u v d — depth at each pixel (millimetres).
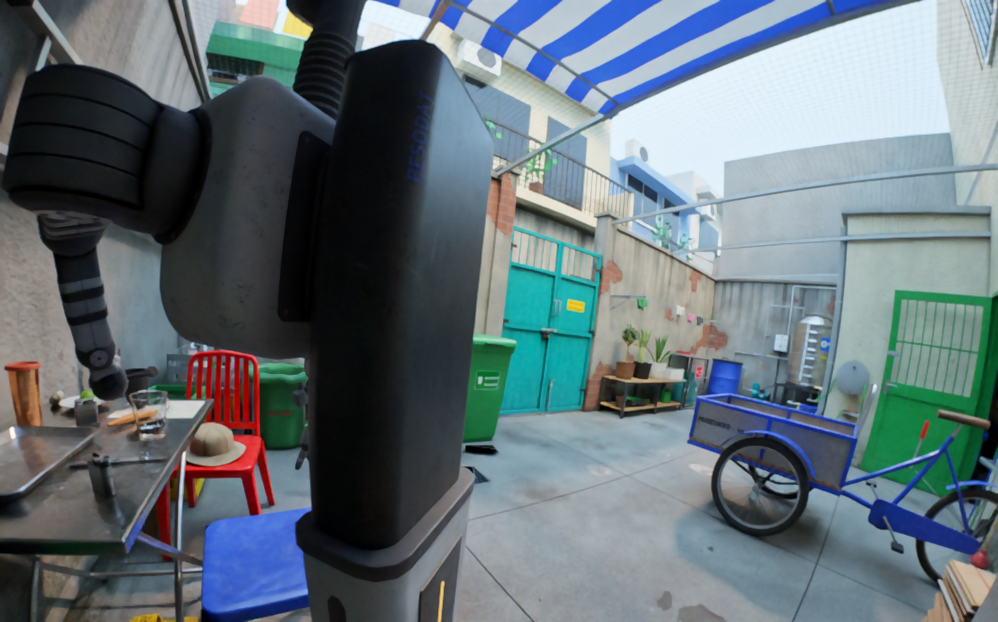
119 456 519
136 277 1328
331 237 218
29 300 588
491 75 5050
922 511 1621
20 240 516
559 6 1159
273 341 248
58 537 278
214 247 201
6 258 475
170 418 765
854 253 2746
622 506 1979
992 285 1440
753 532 1586
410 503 269
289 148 220
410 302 227
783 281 4865
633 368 4312
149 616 701
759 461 1677
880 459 2443
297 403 532
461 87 234
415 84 193
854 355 2822
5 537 230
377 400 225
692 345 5856
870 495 2012
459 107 239
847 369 2789
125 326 1255
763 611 1032
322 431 238
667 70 1463
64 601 612
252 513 1164
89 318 350
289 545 802
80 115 113
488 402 2878
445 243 261
